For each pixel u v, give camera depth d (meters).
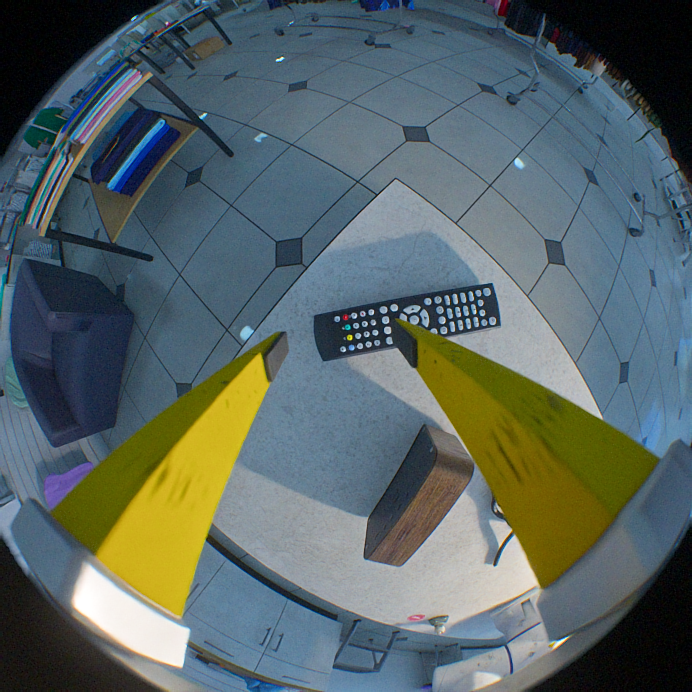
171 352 1.064
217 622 0.561
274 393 0.314
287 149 0.933
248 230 0.976
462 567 0.291
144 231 1.071
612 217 0.688
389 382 0.294
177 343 1.055
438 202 0.863
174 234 1.036
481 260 0.270
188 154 1.012
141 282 1.082
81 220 1.230
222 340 1.016
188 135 0.686
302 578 0.333
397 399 0.294
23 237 0.753
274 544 0.333
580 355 0.802
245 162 0.964
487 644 0.903
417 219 0.278
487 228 0.841
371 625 1.032
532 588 0.267
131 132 0.456
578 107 0.563
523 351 0.268
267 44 0.893
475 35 0.606
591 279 0.765
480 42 0.627
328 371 0.303
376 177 0.890
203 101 0.990
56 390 0.757
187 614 0.498
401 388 0.292
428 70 0.783
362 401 0.299
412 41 0.749
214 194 0.993
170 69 1.060
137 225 1.081
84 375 0.749
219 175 0.986
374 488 0.304
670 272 0.546
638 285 0.683
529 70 0.601
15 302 0.460
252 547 0.341
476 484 0.284
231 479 0.334
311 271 0.299
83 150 0.288
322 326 0.282
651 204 0.518
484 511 0.283
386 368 0.294
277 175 0.946
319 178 0.922
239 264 0.988
